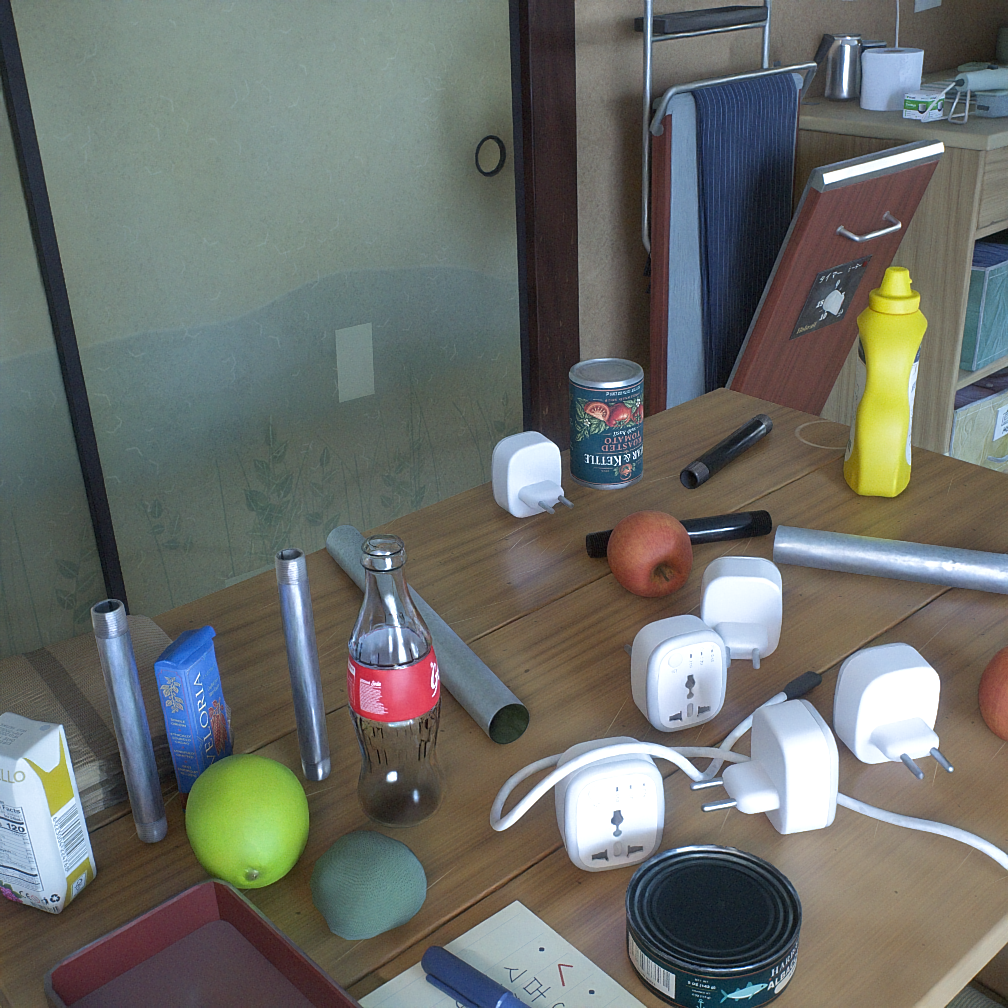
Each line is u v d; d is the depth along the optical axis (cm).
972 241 216.4
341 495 207.3
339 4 179.6
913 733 73.0
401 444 212.8
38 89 155.2
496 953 62.5
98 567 184.9
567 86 210.4
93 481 176.2
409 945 64.0
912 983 60.3
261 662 88.3
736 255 220.9
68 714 76.7
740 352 209.1
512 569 99.2
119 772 74.5
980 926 63.4
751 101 211.7
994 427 249.8
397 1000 60.0
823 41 217.3
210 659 70.2
